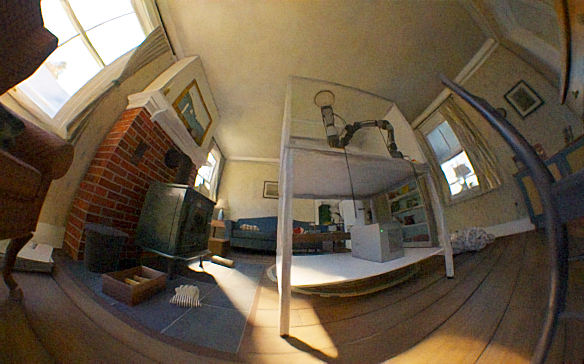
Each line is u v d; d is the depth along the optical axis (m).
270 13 0.931
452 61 0.880
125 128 0.637
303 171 0.944
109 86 0.464
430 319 0.230
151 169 0.973
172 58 1.097
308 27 1.074
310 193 1.422
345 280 0.476
